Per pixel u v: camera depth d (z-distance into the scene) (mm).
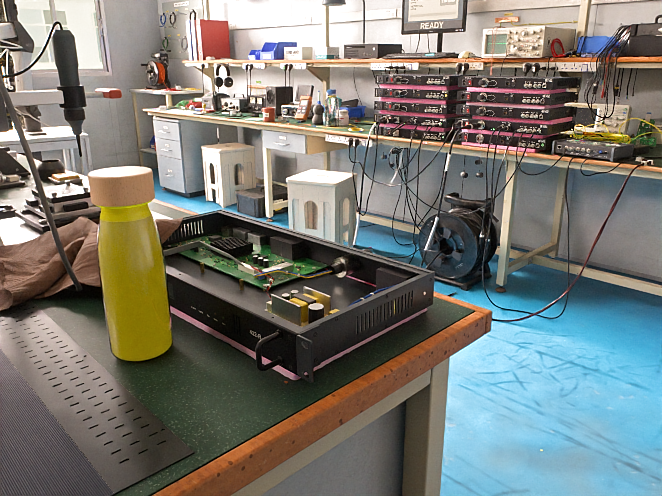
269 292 727
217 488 432
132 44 5479
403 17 3361
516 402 1850
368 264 751
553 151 2313
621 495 1453
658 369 2039
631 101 2741
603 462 1572
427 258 2883
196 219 934
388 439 712
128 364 582
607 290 2735
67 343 624
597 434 1690
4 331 653
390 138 2873
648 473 1530
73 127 985
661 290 2457
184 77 5523
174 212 1165
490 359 2115
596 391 1907
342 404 522
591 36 2801
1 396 526
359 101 3984
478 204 2763
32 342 627
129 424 484
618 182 2871
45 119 5078
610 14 2718
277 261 819
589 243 3050
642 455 1599
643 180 2785
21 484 416
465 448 1633
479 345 2219
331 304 690
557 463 1570
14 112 594
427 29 3266
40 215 1003
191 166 4575
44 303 731
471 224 2760
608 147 2139
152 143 5597
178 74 5588
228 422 488
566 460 1581
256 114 3950
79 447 456
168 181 4738
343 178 3150
